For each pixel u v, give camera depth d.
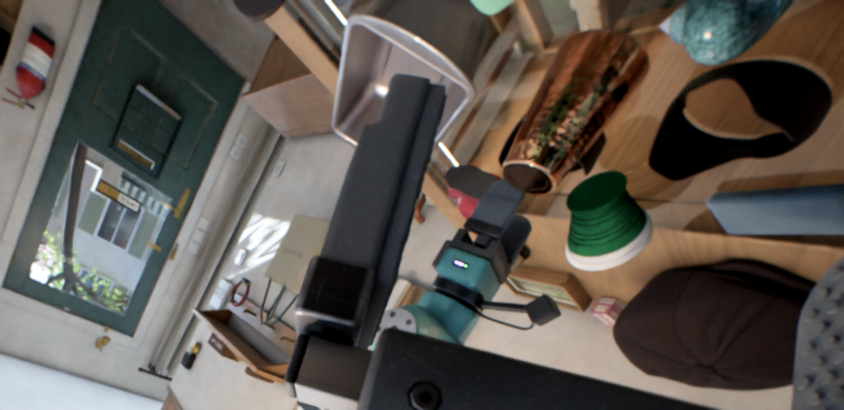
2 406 2.491
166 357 3.535
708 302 0.522
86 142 2.751
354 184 0.072
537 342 0.996
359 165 0.073
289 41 0.582
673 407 0.053
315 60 0.591
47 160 2.704
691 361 0.581
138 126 2.842
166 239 3.252
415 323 0.436
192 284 3.455
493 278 0.492
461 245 0.474
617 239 0.496
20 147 2.612
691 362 0.583
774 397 0.684
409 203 0.071
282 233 2.089
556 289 0.854
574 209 0.493
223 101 2.994
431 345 0.058
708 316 0.530
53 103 2.574
